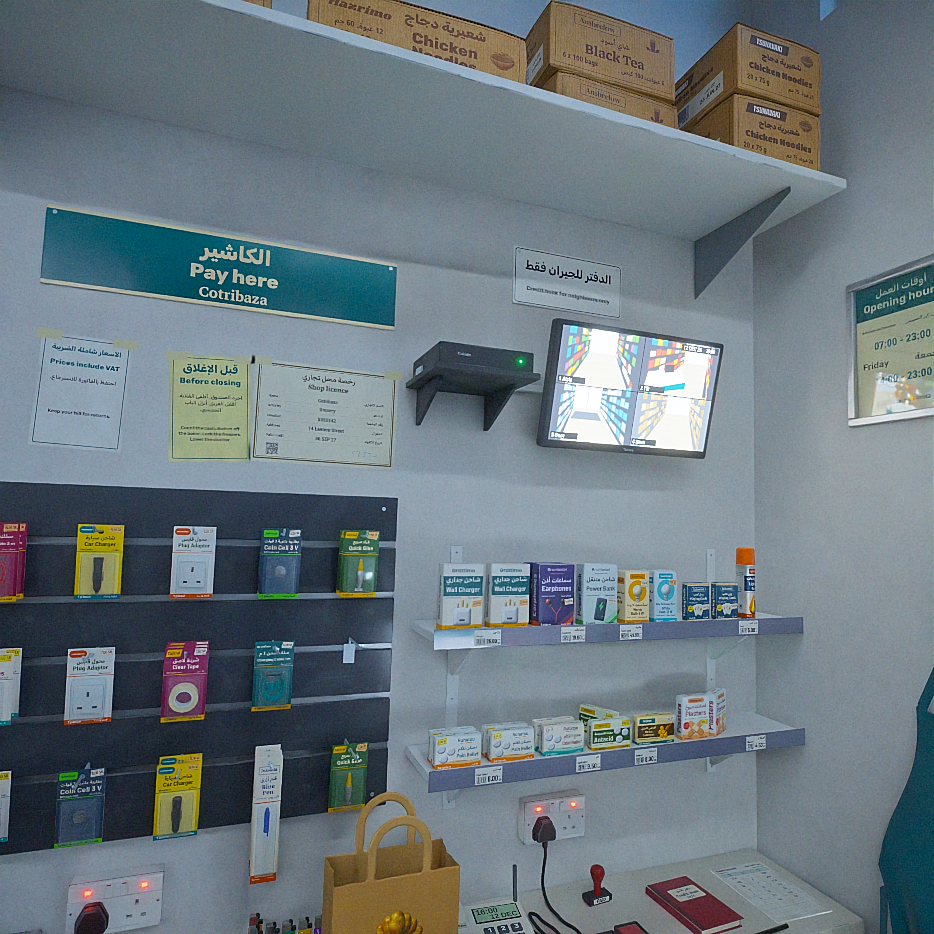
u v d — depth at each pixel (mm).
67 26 1021
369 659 1326
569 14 1344
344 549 1245
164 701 1117
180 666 1124
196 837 1204
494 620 1292
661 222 1621
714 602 1495
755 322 1774
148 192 1250
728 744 1444
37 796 1107
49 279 1177
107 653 1107
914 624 1320
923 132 1361
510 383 1328
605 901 1390
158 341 1239
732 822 1643
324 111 1216
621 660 1558
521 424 1505
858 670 1429
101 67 1113
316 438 1332
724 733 1496
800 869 1539
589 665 1526
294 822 1268
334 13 1081
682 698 1443
